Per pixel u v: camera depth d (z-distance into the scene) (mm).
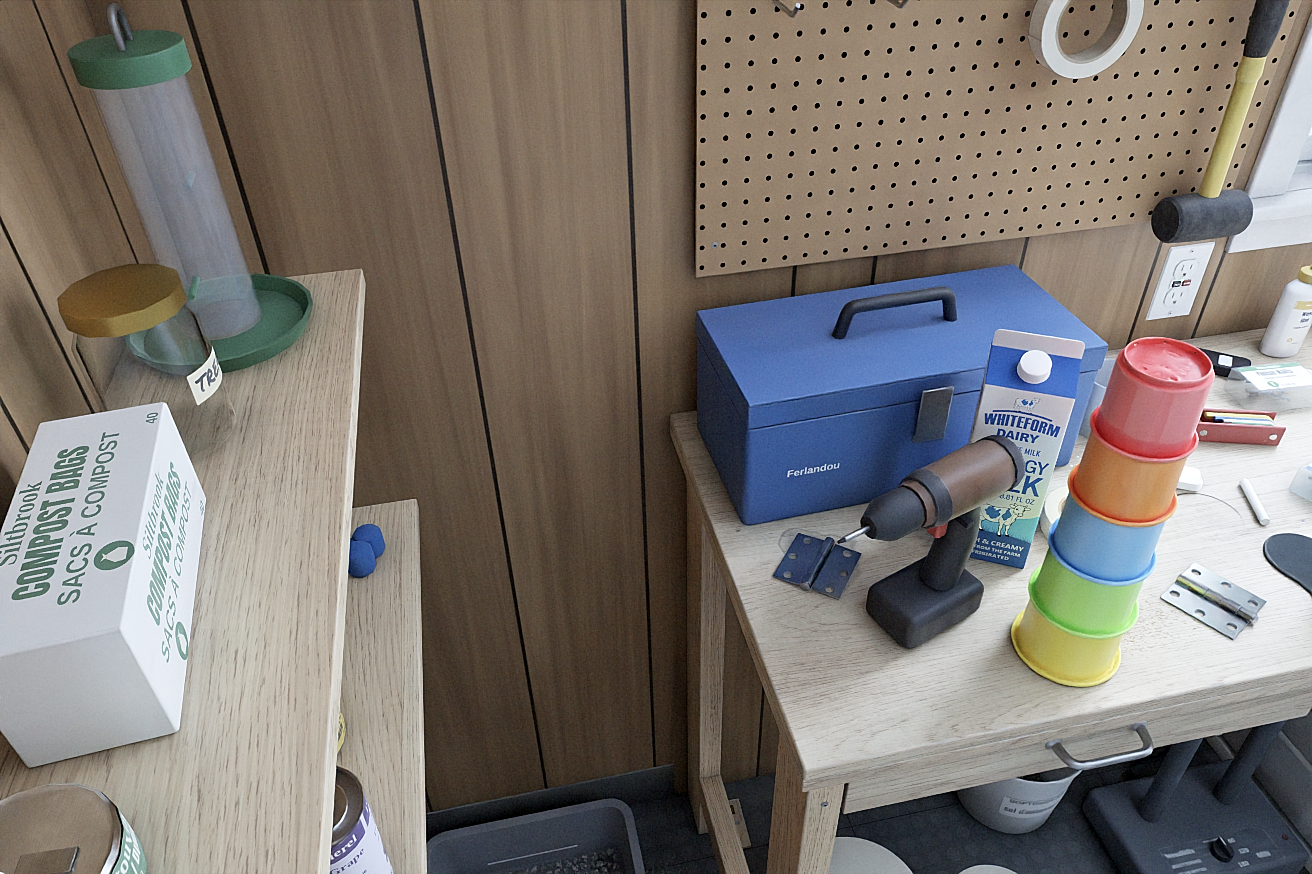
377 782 824
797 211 1103
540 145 1016
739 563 1048
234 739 510
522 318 1137
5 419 612
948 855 1712
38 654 456
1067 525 836
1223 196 1154
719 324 1113
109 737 500
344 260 1048
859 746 863
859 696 906
